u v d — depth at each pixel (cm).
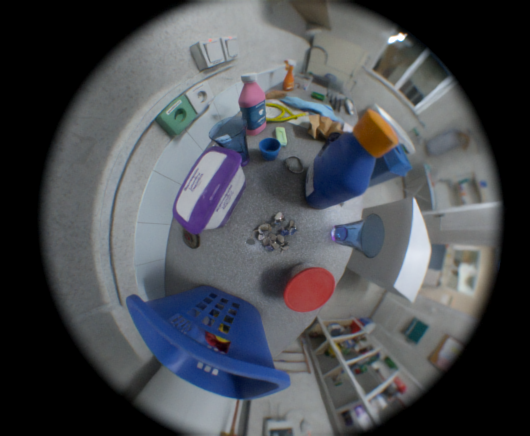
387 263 36.5
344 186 13.2
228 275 27.8
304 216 29.0
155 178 16.9
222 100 20.9
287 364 44.9
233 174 17.8
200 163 18.0
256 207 29.1
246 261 28.1
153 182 16.7
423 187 63.0
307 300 20.2
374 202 122.0
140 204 14.6
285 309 26.8
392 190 124.3
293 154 30.4
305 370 34.6
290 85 29.7
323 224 28.8
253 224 28.8
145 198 15.6
